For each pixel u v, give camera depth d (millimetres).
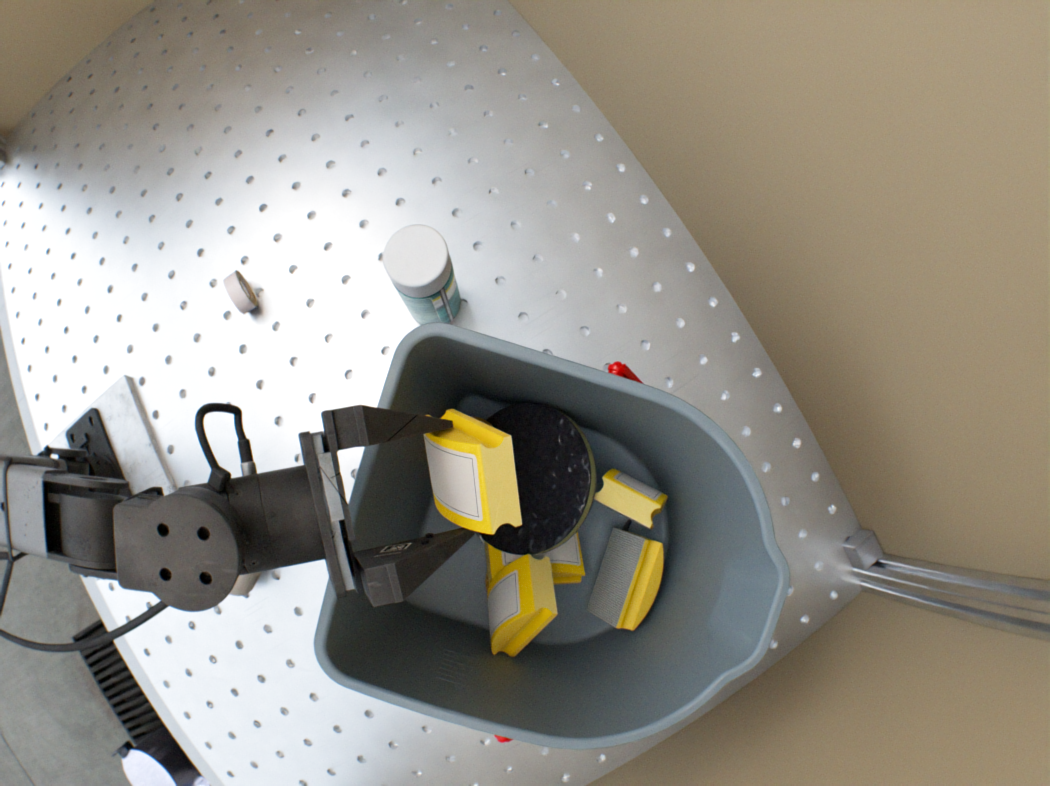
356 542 479
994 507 449
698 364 763
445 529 721
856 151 418
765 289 686
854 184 444
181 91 776
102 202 749
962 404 446
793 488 751
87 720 1386
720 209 677
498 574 629
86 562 299
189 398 725
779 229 590
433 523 721
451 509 453
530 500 633
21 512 290
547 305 762
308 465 358
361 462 471
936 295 418
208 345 735
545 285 765
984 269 350
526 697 528
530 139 788
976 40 238
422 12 807
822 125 437
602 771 696
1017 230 298
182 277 743
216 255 749
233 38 791
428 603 710
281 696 686
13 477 291
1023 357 346
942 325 428
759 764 533
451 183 775
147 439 701
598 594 691
